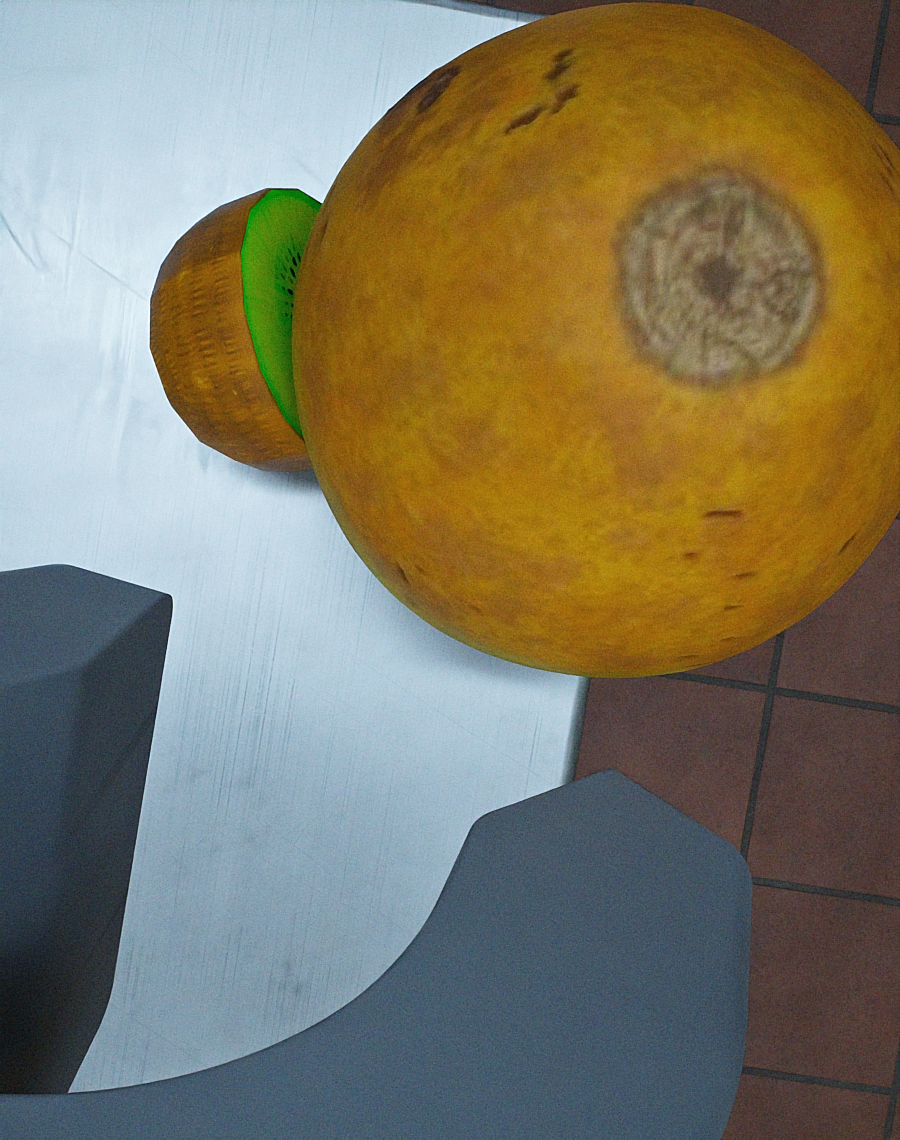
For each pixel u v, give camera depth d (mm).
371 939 351
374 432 256
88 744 147
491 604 263
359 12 342
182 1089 94
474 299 238
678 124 235
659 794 1262
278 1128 93
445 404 244
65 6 340
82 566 345
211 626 347
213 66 342
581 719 352
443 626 284
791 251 235
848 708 1264
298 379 281
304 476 346
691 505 240
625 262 231
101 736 151
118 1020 349
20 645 138
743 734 1262
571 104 240
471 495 247
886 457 254
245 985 350
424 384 245
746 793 1264
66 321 343
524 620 264
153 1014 349
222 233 296
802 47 1242
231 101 342
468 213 240
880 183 246
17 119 341
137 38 341
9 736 134
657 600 254
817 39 1242
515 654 280
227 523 346
